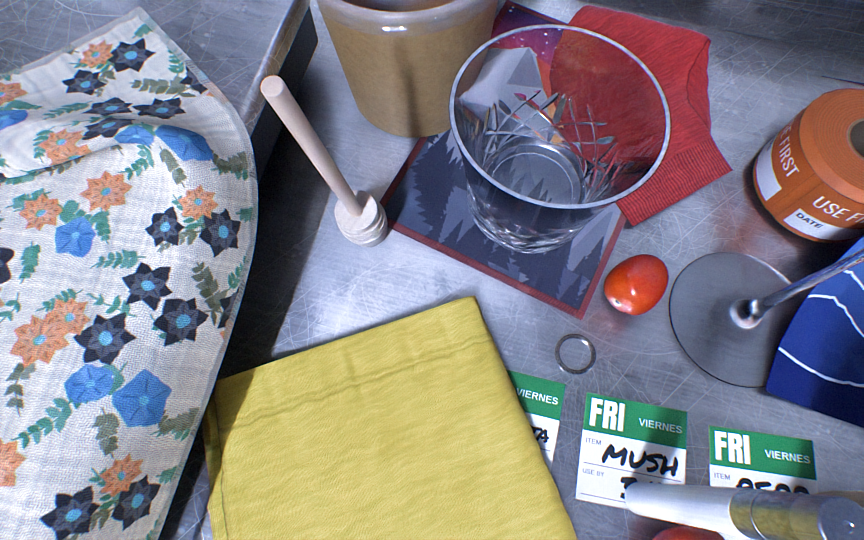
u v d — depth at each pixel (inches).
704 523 7.35
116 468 7.87
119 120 8.78
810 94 13.65
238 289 9.54
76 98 9.54
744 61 13.99
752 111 13.44
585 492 10.26
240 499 9.86
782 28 13.85
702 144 12.78
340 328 11.33
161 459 8.56
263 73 10.06
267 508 9.82
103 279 8.45
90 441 7.65
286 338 11.23
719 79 13.77
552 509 9.84
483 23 10.28
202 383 9.09
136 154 9.11
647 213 12.21
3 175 8.69
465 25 9.82
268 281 11.66
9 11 10.41
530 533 9.70
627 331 11.40
